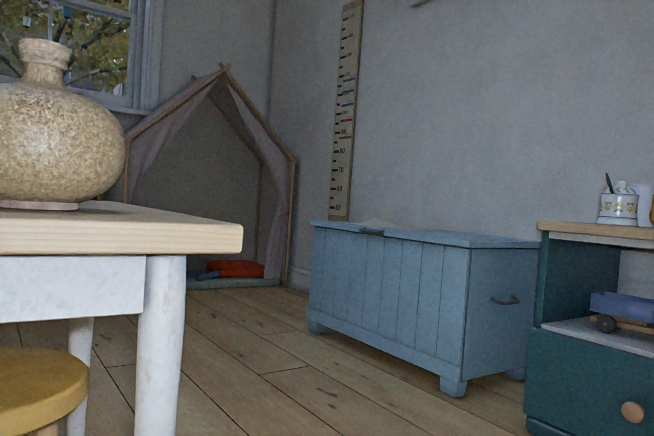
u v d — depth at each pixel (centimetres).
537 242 151.7
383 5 235.9
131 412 115.1
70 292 41.7
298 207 292.5
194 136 298.2
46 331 173.0
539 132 167.0
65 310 41.6
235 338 180.5
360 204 244.7
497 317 144.7
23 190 43.9
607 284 138.0
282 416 118.5
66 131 43.5
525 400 120.1
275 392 132.9
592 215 151.5
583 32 155.9
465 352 137.3
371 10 243.2
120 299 44.1
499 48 181.3
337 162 259.8
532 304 154.8
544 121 165.7
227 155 311.8
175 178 293.6
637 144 141.8
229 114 301.8
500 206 178.5
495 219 180.1
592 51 153.3
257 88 323.1
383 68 234.2
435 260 144.4
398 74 225.5
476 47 189.9
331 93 268.8
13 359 65.0
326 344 181.0
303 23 295.5
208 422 112.8
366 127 243.0
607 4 150.1
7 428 50.4
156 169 286.7
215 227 44.7
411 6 219.3
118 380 133.7
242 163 318.1
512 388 148.6
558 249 122.0
